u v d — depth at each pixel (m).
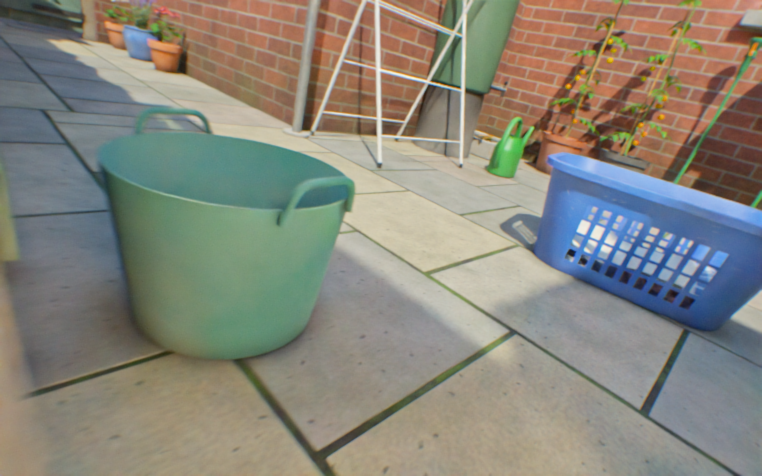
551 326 0.787
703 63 2.189
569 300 0.916
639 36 2.367
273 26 1.984
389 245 0.954
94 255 0.640
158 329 0.482
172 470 0.371
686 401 0.667
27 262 0.586
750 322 1.066
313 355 0.553
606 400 0.618
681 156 2.320
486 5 1.968
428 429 0.485
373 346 0.601
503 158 2.068
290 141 1.688
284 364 0.525
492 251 1.087
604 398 0.621
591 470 0.488
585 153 2.671
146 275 0.442
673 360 0.786
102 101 1.553
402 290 0.775
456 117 2.215
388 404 0.506
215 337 0.479
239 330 0.483
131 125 1.344
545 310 0.842
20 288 0.535
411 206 1.272
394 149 2.092
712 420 0.637
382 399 0.511
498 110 3.044
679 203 0.847
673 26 2.103
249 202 0.675
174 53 2.593
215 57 2.442
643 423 0.590
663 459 0.534
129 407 0.417
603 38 2.495
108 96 1.640
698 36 2.186
